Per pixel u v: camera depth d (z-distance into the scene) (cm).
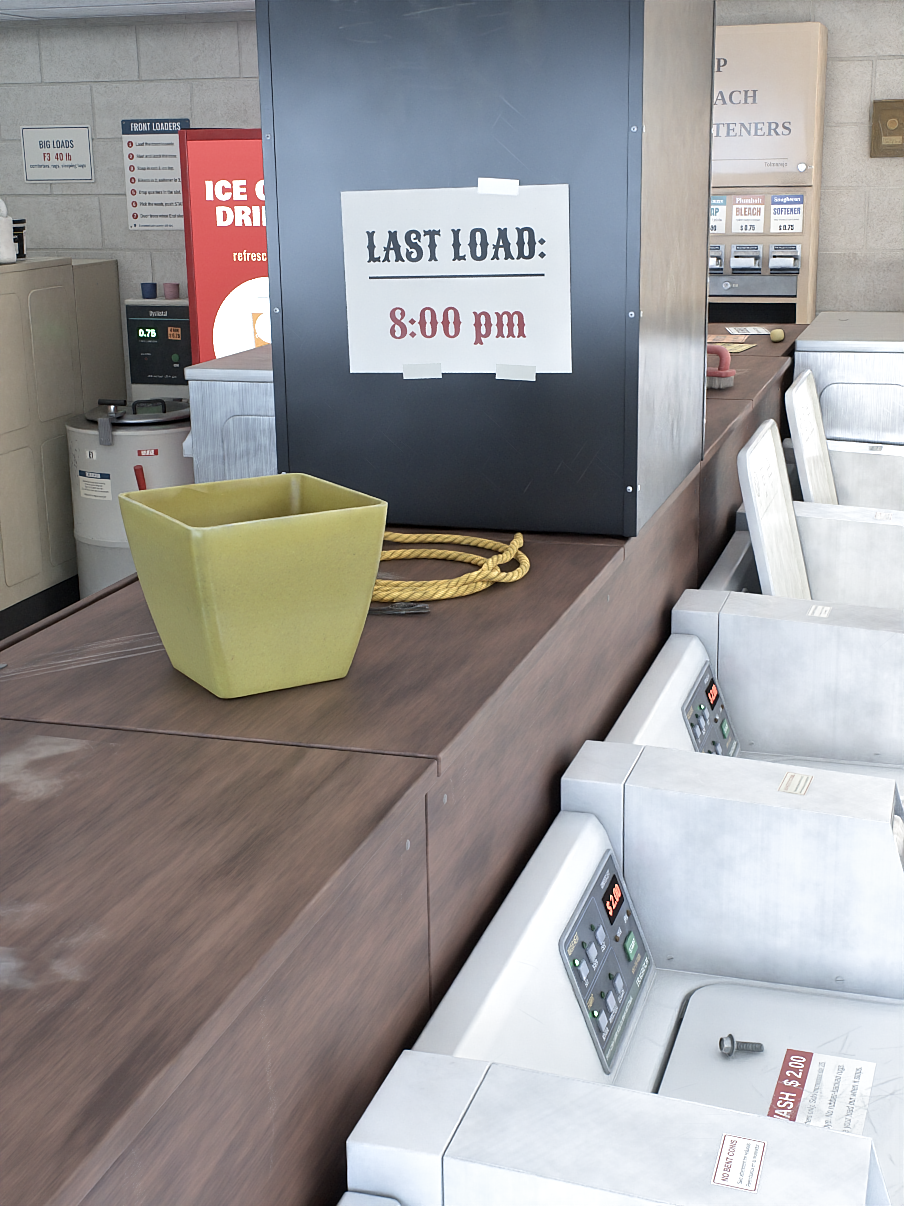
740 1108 154.1
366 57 197.9
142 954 100.5
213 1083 99.4
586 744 188.0
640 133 190.7
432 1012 142.7
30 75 629.3
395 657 158.4
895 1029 167.4
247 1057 104.1
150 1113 86.5
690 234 228.3
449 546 202.5
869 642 234.8
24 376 579.9
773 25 518.2
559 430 202.7
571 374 200.4
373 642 163.4
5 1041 91.0
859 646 235.3
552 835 171.8
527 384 202.4
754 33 520.4
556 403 201.9
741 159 531.1
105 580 590.7
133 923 104.6
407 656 158.7
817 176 540.5
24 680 153.5
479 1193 111.6
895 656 234.2
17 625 586.9
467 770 148.5
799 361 379.4
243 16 599.0
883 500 366.3
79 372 616.3
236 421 347.5
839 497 368.9
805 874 172.7
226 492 158.9
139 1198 90.9
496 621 169.9
